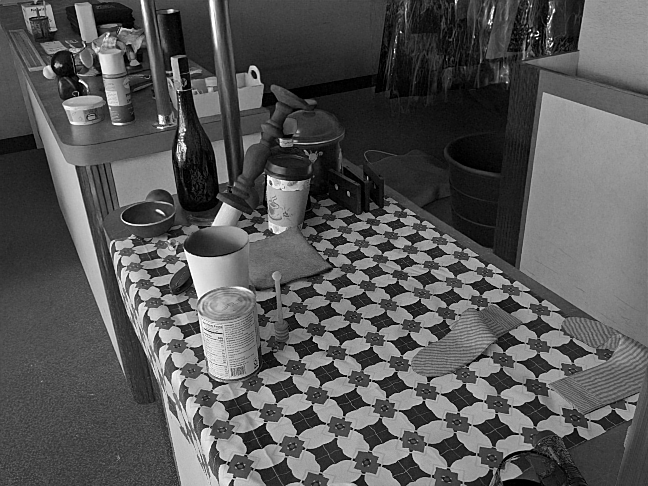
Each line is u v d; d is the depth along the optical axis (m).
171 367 0.879
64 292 2.775
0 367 2.348
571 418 0.767
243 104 1.875
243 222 1.249
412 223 1.219
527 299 0.986
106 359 2.365
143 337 1.050
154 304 1.007
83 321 2.581
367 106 4.929
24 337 2.503
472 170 2.775
